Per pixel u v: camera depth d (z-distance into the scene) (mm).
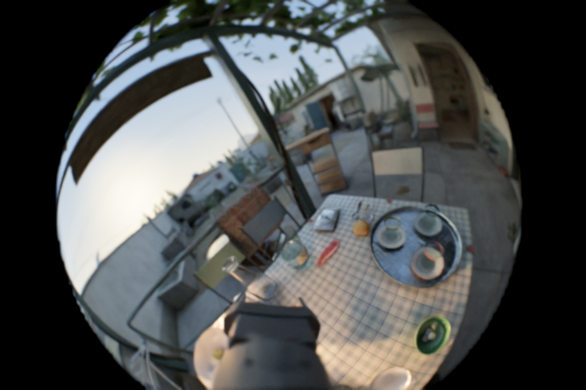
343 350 209
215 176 6362
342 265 427
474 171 689
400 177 1533
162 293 1271
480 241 359
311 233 637
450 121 1681
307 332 92
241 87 762
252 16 504
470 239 178
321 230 619
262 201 1037
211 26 401
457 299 116
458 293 124
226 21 467
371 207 548
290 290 443
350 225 551
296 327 100
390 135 2255
